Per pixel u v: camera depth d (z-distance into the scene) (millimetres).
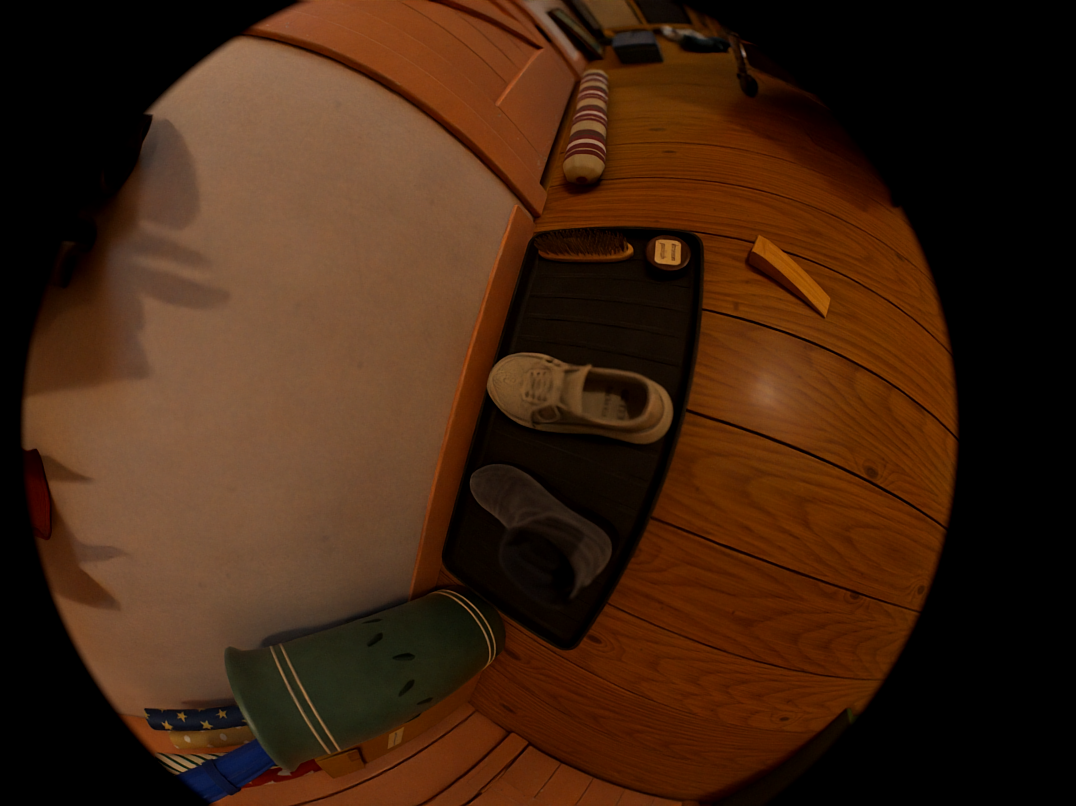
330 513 322
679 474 291
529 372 362
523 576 263
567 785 198
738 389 245
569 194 403
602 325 362
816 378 165
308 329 241
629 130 298
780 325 198
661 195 290
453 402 442
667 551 287
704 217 249
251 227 145
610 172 344
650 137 272
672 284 293
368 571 398
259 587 242
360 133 166
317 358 260
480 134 263
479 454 481
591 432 334
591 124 293
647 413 231
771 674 120
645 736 208
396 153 215
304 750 94
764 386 221
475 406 477
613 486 340
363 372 312
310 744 105
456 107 209
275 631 261
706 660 206
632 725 234
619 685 277
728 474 249
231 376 187
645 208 312
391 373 344
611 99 302
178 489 151
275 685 141
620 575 297
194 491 169
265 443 235
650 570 297
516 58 209
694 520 271
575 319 388
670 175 270
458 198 315
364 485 357
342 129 148
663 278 302
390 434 371
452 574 477
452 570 484
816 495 158
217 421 184
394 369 345
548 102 332
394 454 385
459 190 309
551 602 227
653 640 269
